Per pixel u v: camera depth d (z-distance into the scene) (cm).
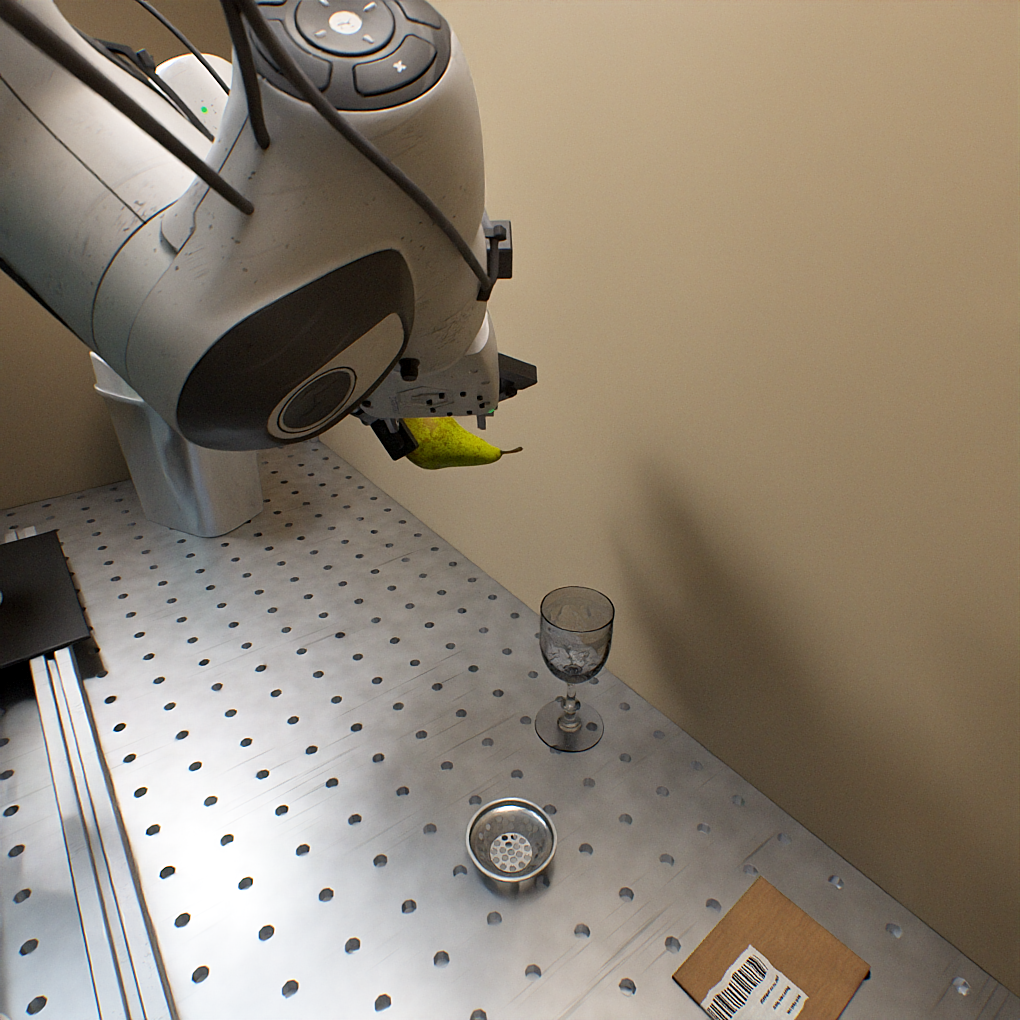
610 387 66.5
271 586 95.2
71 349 110.2
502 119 67.7
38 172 23.9
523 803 62.5
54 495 117.1
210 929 54.5
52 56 12.3
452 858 60.0
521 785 66.7
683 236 54.7
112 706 75.3
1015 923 49.1
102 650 83.3
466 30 68.1
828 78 42.7
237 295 23.0
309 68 21.0
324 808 64.2
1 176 24.1
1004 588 43.2
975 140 37.6
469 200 27.3
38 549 94.5
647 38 52.1
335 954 52.9
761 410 53.6
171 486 103.0
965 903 51.9
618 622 76.6
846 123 42.6
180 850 60.4
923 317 42.3
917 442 44.8
